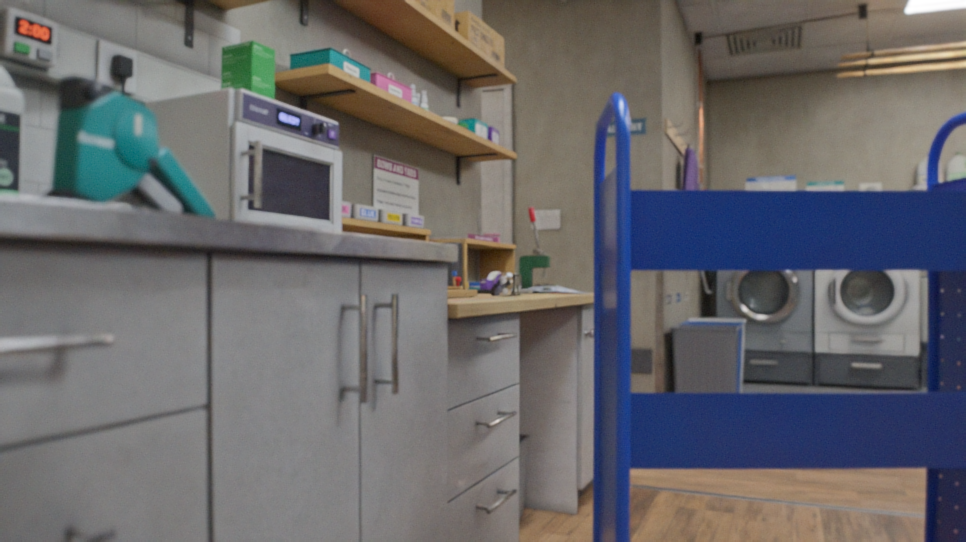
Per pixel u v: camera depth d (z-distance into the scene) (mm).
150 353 741
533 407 2467
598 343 1481
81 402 664
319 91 1828
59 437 653
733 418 1176
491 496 1647
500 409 1700
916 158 5607
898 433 1166
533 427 2466
